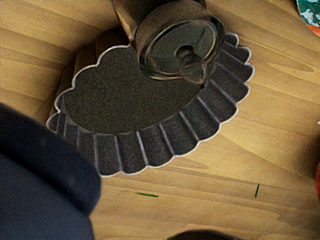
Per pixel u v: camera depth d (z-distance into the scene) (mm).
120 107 361
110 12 313
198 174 442
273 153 457
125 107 363
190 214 477
